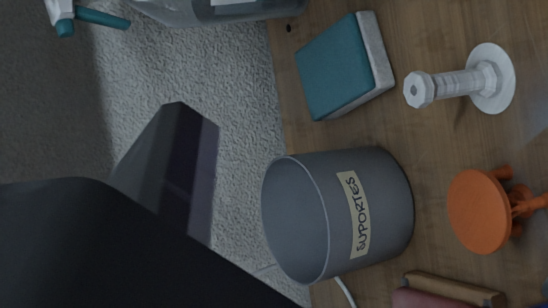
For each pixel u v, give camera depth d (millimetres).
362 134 854
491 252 663
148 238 79
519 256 705
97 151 907
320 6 880
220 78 972
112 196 80
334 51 819
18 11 877
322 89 845
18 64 875
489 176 656
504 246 718
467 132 733
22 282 67
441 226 778
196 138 135
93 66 908
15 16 875
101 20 806
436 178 774
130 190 121
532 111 671
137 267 75
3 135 865
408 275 805
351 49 797
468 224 675
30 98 878
